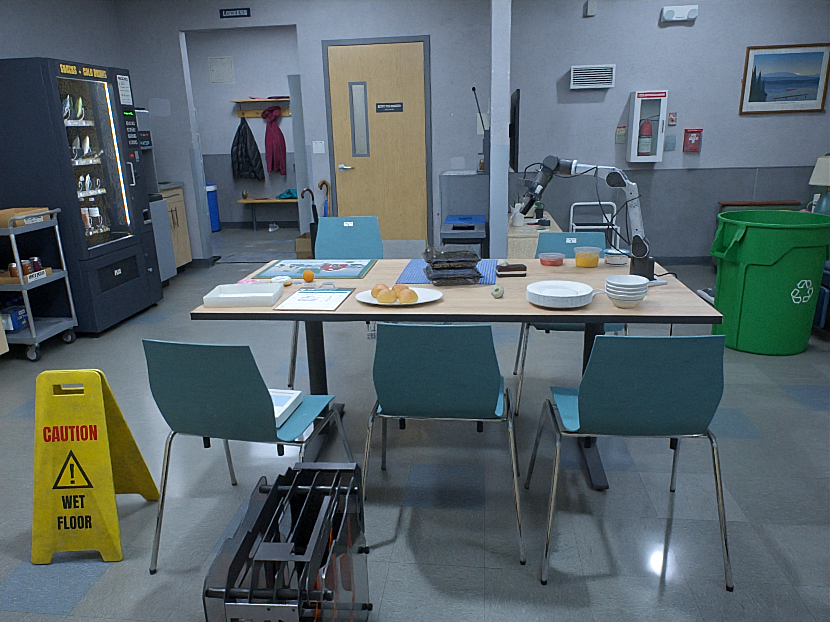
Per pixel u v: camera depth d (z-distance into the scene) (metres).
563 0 5.300
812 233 3.321
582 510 2.203
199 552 2.042
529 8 5.350
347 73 5.682
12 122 3.856
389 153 5.851
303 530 1.721
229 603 1.164
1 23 4.408
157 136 6.074
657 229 5.772
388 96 5.699
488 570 1.919
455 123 5.705
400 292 2.177
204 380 1.697
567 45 5.400
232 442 2.766
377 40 5.560
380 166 5.898
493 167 4.236
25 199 4.000
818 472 2.394
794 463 2.461
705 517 2.143
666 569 1.900
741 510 2.175
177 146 6.080
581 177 5.715
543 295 2.068
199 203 6.225
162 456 2.663
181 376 1.712
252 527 1.328
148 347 1.694
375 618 1.744
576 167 2.352
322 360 2.628
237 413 1.734
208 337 4.215
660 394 1.672
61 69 3.836
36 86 3.770
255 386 1.673
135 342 4.158
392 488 2.373
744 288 3.550
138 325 4.533
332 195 6.029
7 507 2.326
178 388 1.739
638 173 5.645
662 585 1.835
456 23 5.453
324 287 2.417
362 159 5.898
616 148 5.604
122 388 3.400
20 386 3.471
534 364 3.563
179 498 2.351
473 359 1.776
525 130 5.651
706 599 1.776
